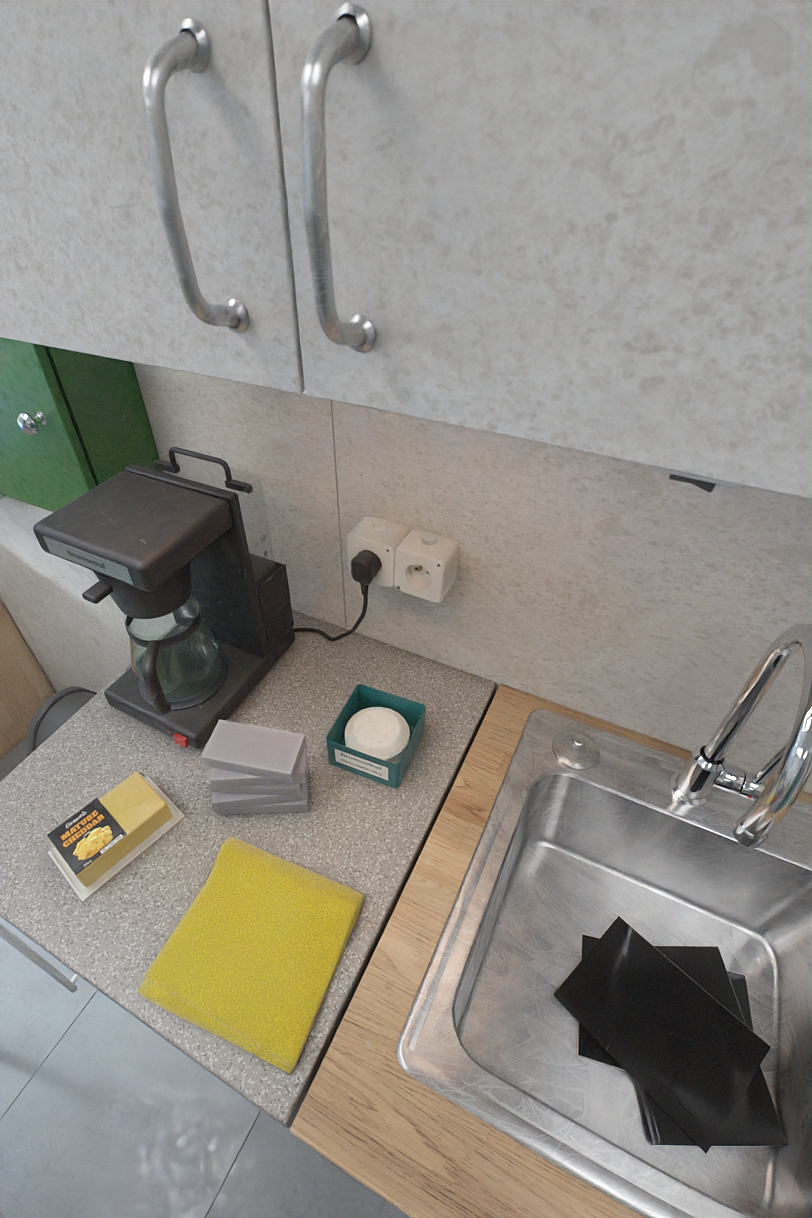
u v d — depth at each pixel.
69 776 0.812
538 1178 0.502
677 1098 0.651
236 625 0.899
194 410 0.883
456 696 0.915
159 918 0.670
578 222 0.257
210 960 0.626
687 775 0.752
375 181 0.285
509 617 0.843
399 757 0.813
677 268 0.251
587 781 0.799
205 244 0.350
